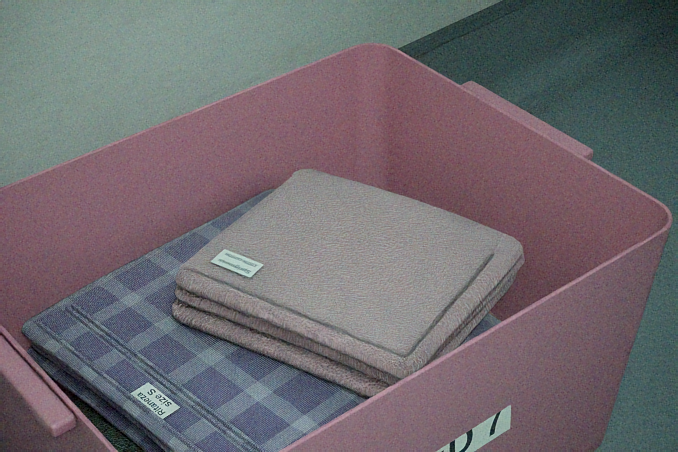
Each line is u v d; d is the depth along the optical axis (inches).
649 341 44.47
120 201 39.56
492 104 40.22
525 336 33.18
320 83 42.80
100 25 41.05
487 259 36.74
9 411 35.37
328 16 47.92
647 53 60.16
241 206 41.84
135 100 43.42
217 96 45.91
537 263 40.86
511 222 41.20
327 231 37.80
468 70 55.03
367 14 49.32
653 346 44.27
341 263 36.65
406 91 43.20
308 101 42.79
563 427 37.74
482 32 54.50
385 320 34.72
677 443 40.71
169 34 43.14
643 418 41.57
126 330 37.00
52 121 41.47
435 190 43.69
